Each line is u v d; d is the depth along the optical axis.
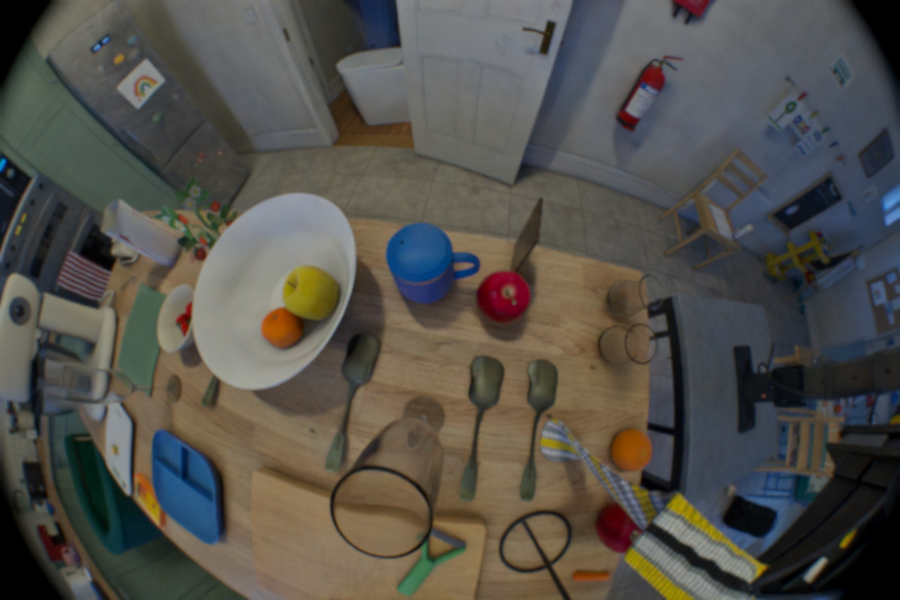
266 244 0.308
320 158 1.677
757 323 0.306
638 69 0.763
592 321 0.329
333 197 1.521
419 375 0.299
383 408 0.283
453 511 0.238
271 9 0.605
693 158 1.092
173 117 0.745
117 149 0.478
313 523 0.203
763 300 1.352
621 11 0.526
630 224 1.522
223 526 0.189
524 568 0.203
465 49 0.820
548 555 0.209
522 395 0.293
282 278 0.332
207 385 0.272
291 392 0.282
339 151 1.702
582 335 0.321
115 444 0.173
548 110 1.201
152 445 0.197
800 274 1.262
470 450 0.267
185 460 0.212
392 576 0.182
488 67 0.877
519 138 1.194
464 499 0.228
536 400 0.276
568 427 0.277
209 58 0.769
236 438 0.249
